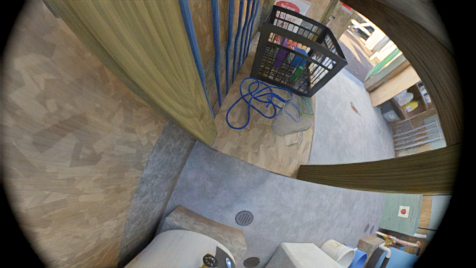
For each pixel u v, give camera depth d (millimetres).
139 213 293
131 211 246
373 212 415
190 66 106
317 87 399
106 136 150
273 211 566
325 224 485
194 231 377
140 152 266
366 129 778
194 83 129
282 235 491
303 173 340
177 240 284
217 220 545
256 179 647
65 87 56
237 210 573
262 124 445
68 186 61
